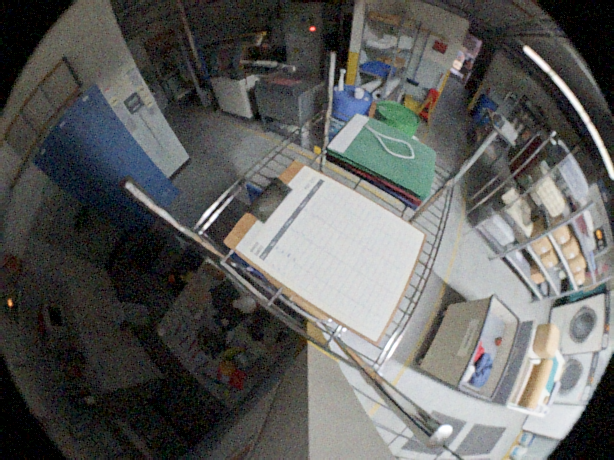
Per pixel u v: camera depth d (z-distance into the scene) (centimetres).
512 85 160.2
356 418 13.8
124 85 83.0
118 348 93.0
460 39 113.3
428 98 228.8
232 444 17.0
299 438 8.5
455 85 447.3
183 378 125.9
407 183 30.7
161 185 173.2
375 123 38.3
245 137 248.6
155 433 59.7
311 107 190.1
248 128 257.9
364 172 34.1
